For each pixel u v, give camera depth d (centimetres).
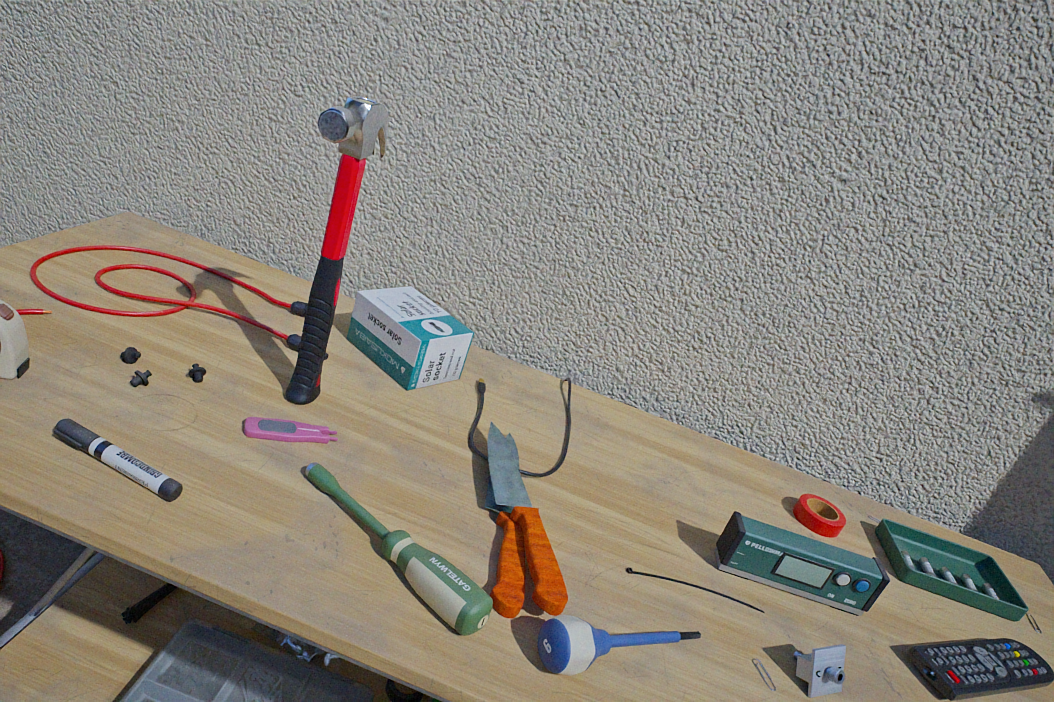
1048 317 90.0
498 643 57.8
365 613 56.4
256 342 86.9
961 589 82.5
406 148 100.0
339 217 70.0
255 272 103.6
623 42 89.0
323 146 102.5
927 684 69.1
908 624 76.7
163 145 108.0
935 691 68.6
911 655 70.6
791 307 96.6
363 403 82.4
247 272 102.8
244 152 105.5
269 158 105.0
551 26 90.1
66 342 75.3
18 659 97.5
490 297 105.6
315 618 54.5
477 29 92.2
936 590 83.0
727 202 93.4
